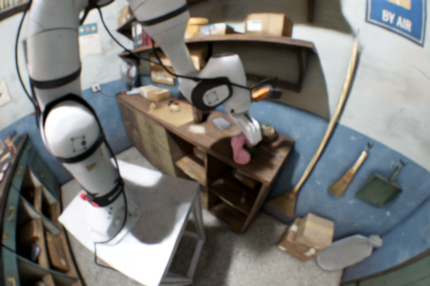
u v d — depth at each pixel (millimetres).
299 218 931
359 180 554
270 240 984
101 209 287
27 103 643
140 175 529
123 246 290
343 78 456
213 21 715
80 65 183
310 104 616
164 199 449
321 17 383
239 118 455
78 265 561
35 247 298
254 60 700
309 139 694
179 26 234
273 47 601
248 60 722
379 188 450
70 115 149
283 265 784
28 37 68
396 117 331
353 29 321
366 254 432
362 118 460
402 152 340
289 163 843
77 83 207
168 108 1065
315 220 766
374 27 251
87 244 258
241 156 590
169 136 966
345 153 576
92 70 1138
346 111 505
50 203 828
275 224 1109
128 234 325
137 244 305
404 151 330
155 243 318
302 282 632
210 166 852
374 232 517
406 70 226
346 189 626
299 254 779
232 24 660
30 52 83
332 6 323
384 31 227
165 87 1359
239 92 384
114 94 1480
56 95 174
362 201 563
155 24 203
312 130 663
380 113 387
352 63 373
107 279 568
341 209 682
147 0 166
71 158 155
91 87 1212
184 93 387
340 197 630
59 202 957
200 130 800
